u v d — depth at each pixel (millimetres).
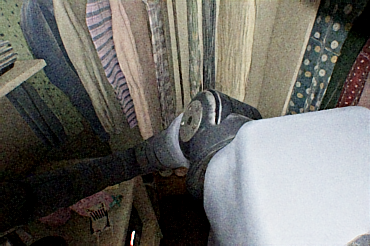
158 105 1141
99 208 566
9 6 570
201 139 221
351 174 120
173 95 856
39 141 862
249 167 132
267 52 1197
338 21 700
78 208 588
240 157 149
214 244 212
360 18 672
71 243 571
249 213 114
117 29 573
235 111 245
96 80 761
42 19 549
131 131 1527
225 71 817
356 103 848
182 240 1333
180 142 280
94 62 704
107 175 408
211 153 198
